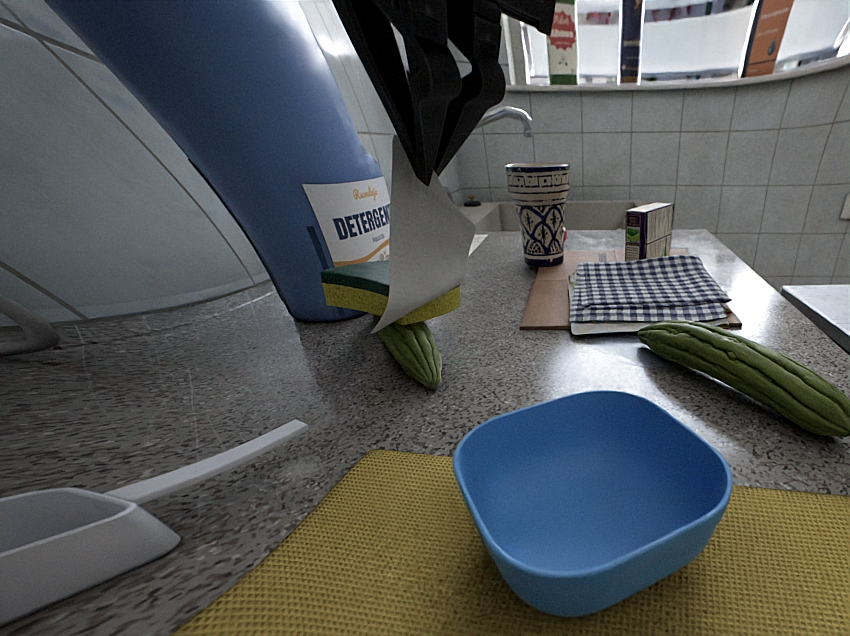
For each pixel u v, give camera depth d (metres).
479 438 0.197
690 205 1.434
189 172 0.494
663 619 0.167
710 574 0.184
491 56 0.242
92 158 0.441
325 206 0.385
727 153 1.348
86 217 0.425
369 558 0.191
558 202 0.534
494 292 0.504
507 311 0.453
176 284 0.458
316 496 0.228
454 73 0.222
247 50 0.344
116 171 0.449
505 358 0.361
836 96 1.288
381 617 0.168
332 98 0.394
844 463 0.246
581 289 0.461
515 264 0.605
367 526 0.206
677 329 0.330
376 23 0.230
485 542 0.147
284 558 0.191
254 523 0.213
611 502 0.211
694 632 0.162
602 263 0.516
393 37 0.236
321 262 0.400
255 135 0.352
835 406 0.246
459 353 0.370
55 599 0.189
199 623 0.171
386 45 0.235
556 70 1.230
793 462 0.248
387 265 0.370
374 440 0.268
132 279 0.434
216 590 0.185
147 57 0.340
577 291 0.464
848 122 1.320
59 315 0.401
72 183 0.427
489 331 0.409
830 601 0.172
